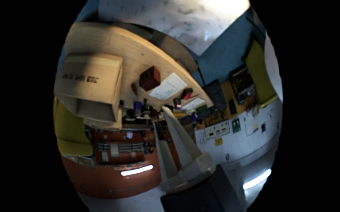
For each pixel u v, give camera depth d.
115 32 0.097
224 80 1.945
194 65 1.115
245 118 1.278
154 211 0.760
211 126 2.216
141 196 1.294
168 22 0.151
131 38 0.134
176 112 0.908
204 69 1.481
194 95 0.539
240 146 1.255
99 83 0.107
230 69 1.408
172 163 0.079
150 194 1.468
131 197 1.110
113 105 0.137
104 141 1.249
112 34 0.096
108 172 1.049
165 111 0.098
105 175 0.921
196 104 0.742
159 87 0.371
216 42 0.817
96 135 1.171
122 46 0.142
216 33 0.164
